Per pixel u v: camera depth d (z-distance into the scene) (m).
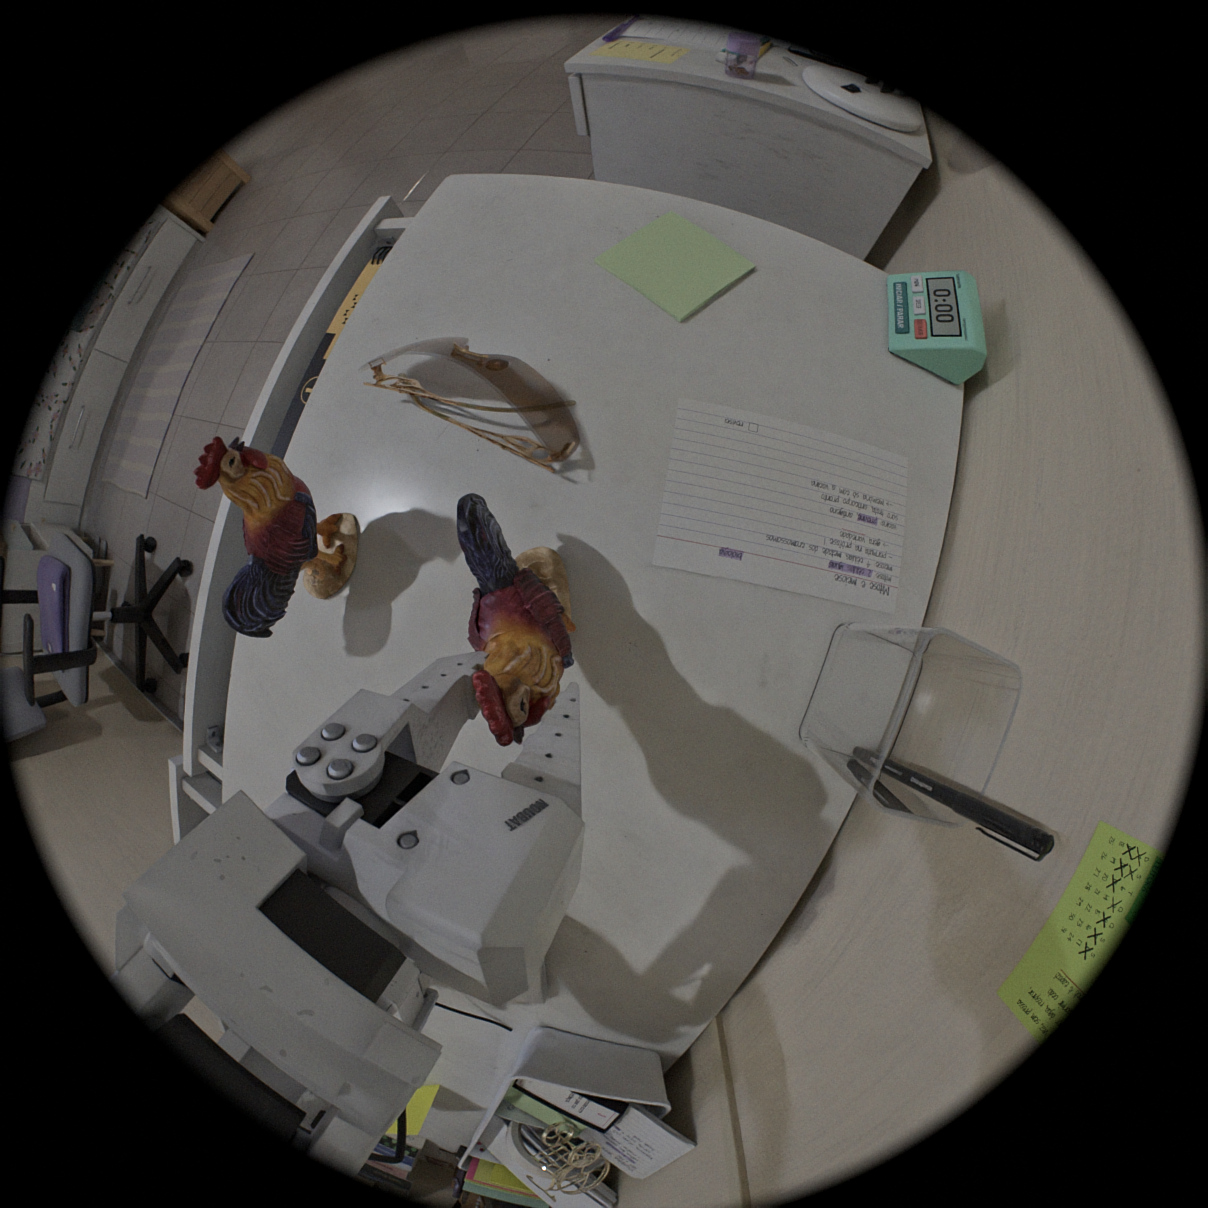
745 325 0.238
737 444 0.241
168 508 1.112
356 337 0.257
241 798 0.065
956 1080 0.069
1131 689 0.083
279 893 0.059
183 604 1.115
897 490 0.234
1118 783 0.077
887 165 0.251
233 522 0.307
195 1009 0.358
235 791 0.279
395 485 0.258
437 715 0.129
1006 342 0.183
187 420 1.096
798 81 0.212
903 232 0.364
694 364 0.242
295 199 1.039
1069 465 0.132
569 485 0.250
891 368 0.231
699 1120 0.188
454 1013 0.273
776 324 0.236
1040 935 0.081
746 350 0.239
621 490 0.248
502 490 0.253
